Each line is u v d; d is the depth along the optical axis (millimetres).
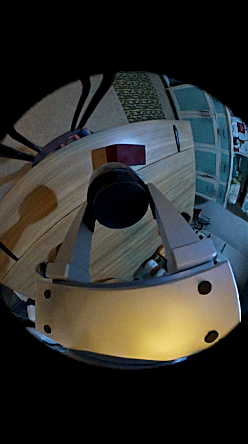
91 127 657
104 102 550
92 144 188
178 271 50
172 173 375
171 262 51
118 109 658
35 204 172
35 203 171
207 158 1125
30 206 166
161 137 270
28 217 170
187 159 393
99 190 81
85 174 214
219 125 583
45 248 224
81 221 92
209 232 2509
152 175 325
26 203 157
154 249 563
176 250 50
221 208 1808
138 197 90
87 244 93
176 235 59
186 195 515
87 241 94
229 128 494
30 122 311
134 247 447
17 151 149
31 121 311
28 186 147
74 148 171
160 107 815
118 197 84
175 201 472
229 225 1787
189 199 558
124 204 90
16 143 334
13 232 152
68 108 436
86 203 109
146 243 484
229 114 354
